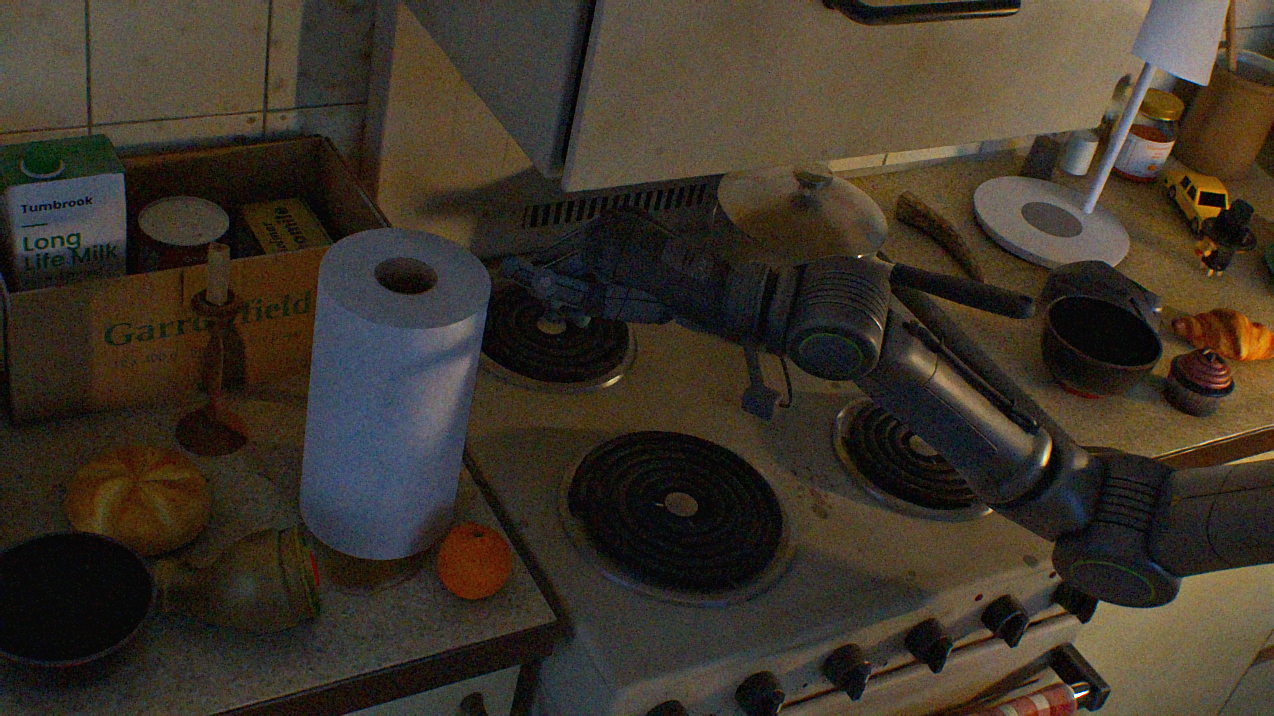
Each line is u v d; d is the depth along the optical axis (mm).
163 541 1132
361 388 1088
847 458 1408
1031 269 1727
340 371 1089
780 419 1446
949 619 1344
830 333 1134
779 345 1168
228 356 1294
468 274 1117
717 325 1170
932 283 1483
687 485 1322
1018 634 1352
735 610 1236
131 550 1064
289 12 1340
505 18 1143
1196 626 1887
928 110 1242
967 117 1271
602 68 1053
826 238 1487
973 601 1344
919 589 1296
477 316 1088
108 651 992
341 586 1160
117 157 1213
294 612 1083
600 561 1244
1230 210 1746
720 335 1536
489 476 1309
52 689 998
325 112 1421
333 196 1409
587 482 1319
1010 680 1473
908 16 1103
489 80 1184
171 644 1088
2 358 1183
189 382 1289
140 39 1289
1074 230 1784
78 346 1210
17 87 1264
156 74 1316
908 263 1688
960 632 1370
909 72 1203
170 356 1262
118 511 1126
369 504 1152
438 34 1257
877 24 1094
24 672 982
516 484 1306
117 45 1283
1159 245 1828
